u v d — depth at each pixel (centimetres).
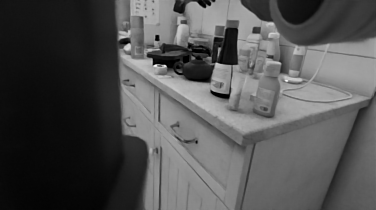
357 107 52.0
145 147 14.3
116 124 10.9
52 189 7.2
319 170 56.6
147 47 115.8
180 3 46.0
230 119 36.2
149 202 94.2
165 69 62.9
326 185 64.0
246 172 38.3
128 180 11.3
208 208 50.4
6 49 5.4
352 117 55.9
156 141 74.1
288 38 18.2
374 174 56.9
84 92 7.2
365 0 12.4
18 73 5.6
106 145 9.2
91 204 8.6
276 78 36.0
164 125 67.7
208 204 48.9
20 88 5.8
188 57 81.5
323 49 63.2
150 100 76.1
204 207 52.0
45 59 5.9
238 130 33.1
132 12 112.9
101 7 7.9
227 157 41.6
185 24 86.2
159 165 74.6
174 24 127.4
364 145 58.0
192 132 52.4
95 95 7.8
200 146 50.0
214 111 39.1
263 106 37.7
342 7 12.9
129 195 10.3
